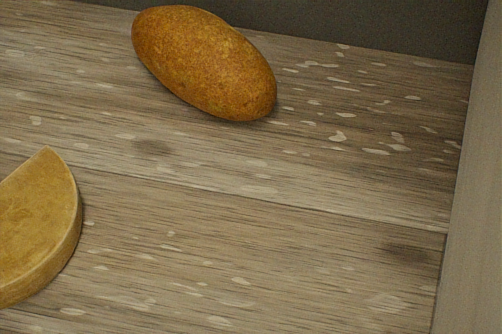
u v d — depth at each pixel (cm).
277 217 76.4
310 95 83.7
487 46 66.2
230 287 72.7
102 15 89.4
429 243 75.0
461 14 82.1
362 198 77.4
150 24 79.9
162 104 83.1
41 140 80.9
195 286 72.8
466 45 84.3
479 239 39.7
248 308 71.7
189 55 77.7
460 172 72.8
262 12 86.6
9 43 87.3
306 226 75.9
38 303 71.9
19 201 73.5
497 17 59.5
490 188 38.8
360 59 86.2
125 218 76.3
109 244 74.9
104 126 81.7
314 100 83.4
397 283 72.9
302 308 71.7
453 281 53.9
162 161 79.6
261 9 86.3
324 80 84.7
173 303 71.9
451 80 84.7
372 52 86.7
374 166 79.3
